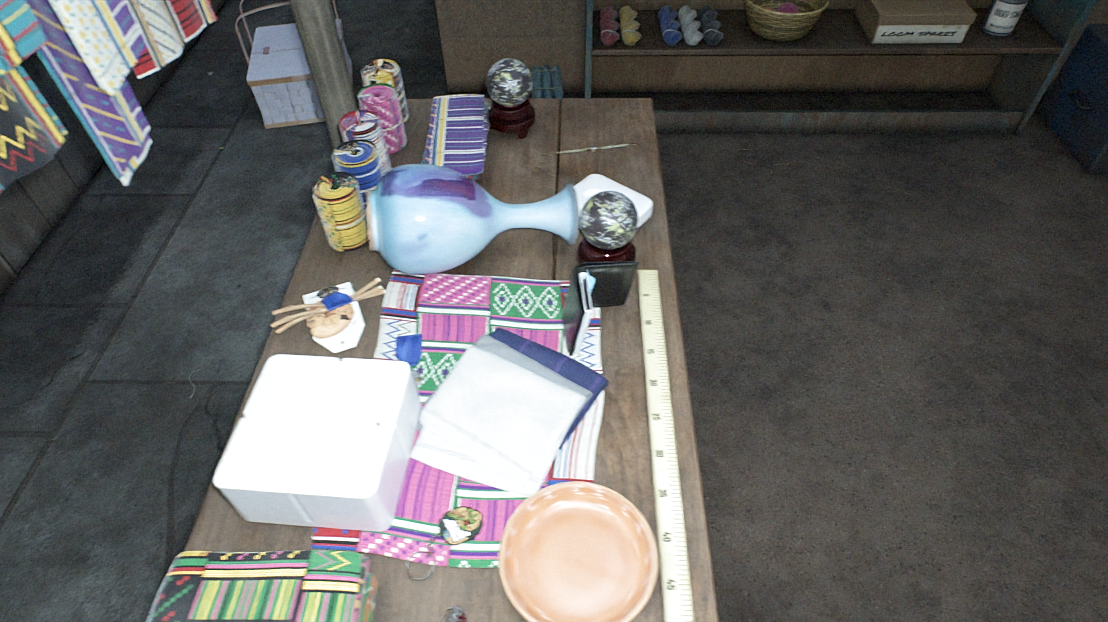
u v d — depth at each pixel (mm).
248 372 1873
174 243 2228
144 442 1733
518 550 717
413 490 776
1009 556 1498
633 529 727
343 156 1038
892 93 2738
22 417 1790
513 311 954
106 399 1824
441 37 2625
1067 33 2262
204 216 2315
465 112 1221
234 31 3199
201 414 1784
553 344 913
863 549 1515
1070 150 2457
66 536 1572
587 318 836
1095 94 2341
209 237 2244
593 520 739
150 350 1932
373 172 1049
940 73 2671
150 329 1984
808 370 1841
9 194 2100
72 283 2113
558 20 2564
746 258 2130
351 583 644
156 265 2161
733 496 1604
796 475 1637
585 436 818
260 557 662
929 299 2002
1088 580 1461
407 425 786
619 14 2450
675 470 781
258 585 643
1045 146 2485
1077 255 2112
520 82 1156
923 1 2303
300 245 2210
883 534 1536
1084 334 1905
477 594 699
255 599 634
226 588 642
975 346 1884
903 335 1915
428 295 977
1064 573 1472
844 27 2401
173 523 1589
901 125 2528
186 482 1655
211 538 744
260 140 2606
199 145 2593
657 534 738
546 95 2495
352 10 3318
